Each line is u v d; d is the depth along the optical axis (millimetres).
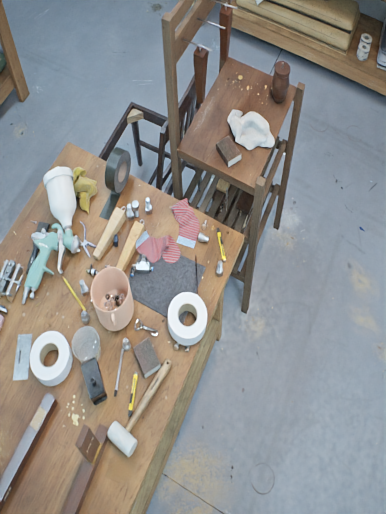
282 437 2378
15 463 1508
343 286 2774
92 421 1625
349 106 3442
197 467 2299
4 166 3088
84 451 1420
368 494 2259
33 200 2032
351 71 3363
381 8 3583
